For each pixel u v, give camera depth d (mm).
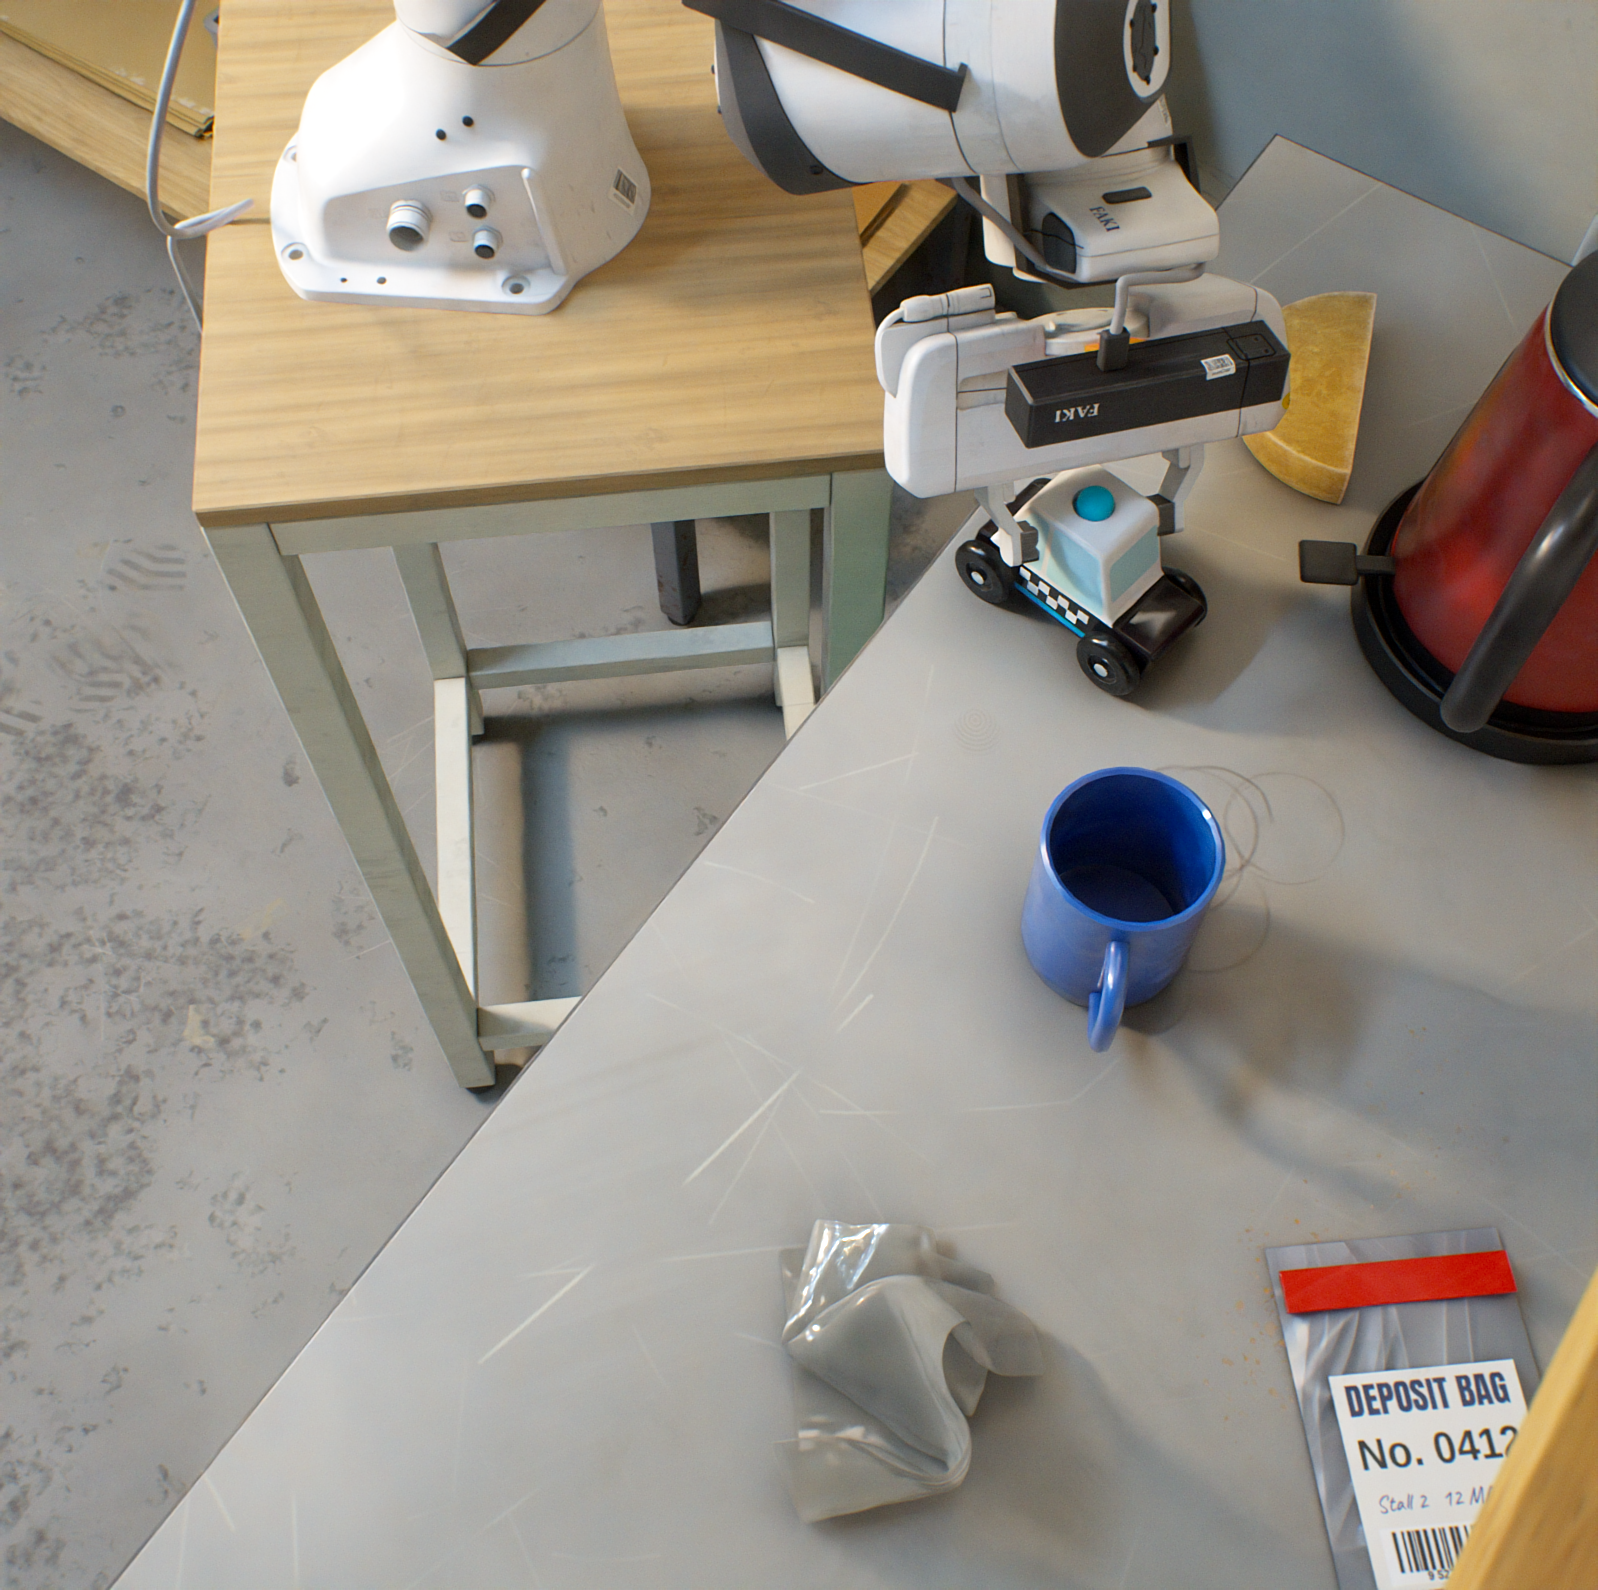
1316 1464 790
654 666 1913
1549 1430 301
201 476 1020
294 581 1087
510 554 2130
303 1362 816
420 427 1036
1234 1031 887
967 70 731
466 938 1748
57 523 2154
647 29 1191
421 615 1789
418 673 2053
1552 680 914
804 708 1868
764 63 759
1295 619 1000
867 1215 845
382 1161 1786
